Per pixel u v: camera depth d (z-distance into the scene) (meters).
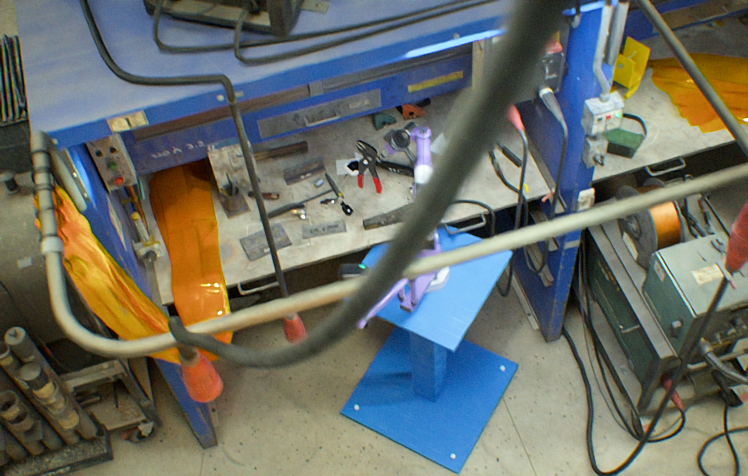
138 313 2.837
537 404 3.730
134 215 2.795
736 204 4.234
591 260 3.697
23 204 2.861
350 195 3.236
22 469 3.479
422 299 3.028
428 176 0.556
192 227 3.196
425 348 3.401
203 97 2.221
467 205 3.182
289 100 3.114
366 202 3.214
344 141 3.380
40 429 3.183
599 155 2.818
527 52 0.409
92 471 3.676
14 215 2.843
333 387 3.825
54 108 2.209
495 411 3.723
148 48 2.310
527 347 3.879
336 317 0.881
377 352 3.906
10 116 3.307
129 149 3.048
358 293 0.785
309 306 1.787
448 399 3.750
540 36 0.397
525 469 3.579
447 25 2.295
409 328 2.969
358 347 3.925
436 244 2.889
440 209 0.575
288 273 4.159
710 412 3.668
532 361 3.840
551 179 3.211
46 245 1.885
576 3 0.379
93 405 3.613
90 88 2.241
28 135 3.409
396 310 3.009
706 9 3.356
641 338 3.414
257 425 3.748
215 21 2.293
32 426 3.191
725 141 3.277
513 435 3.660
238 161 3.210
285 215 3.202
